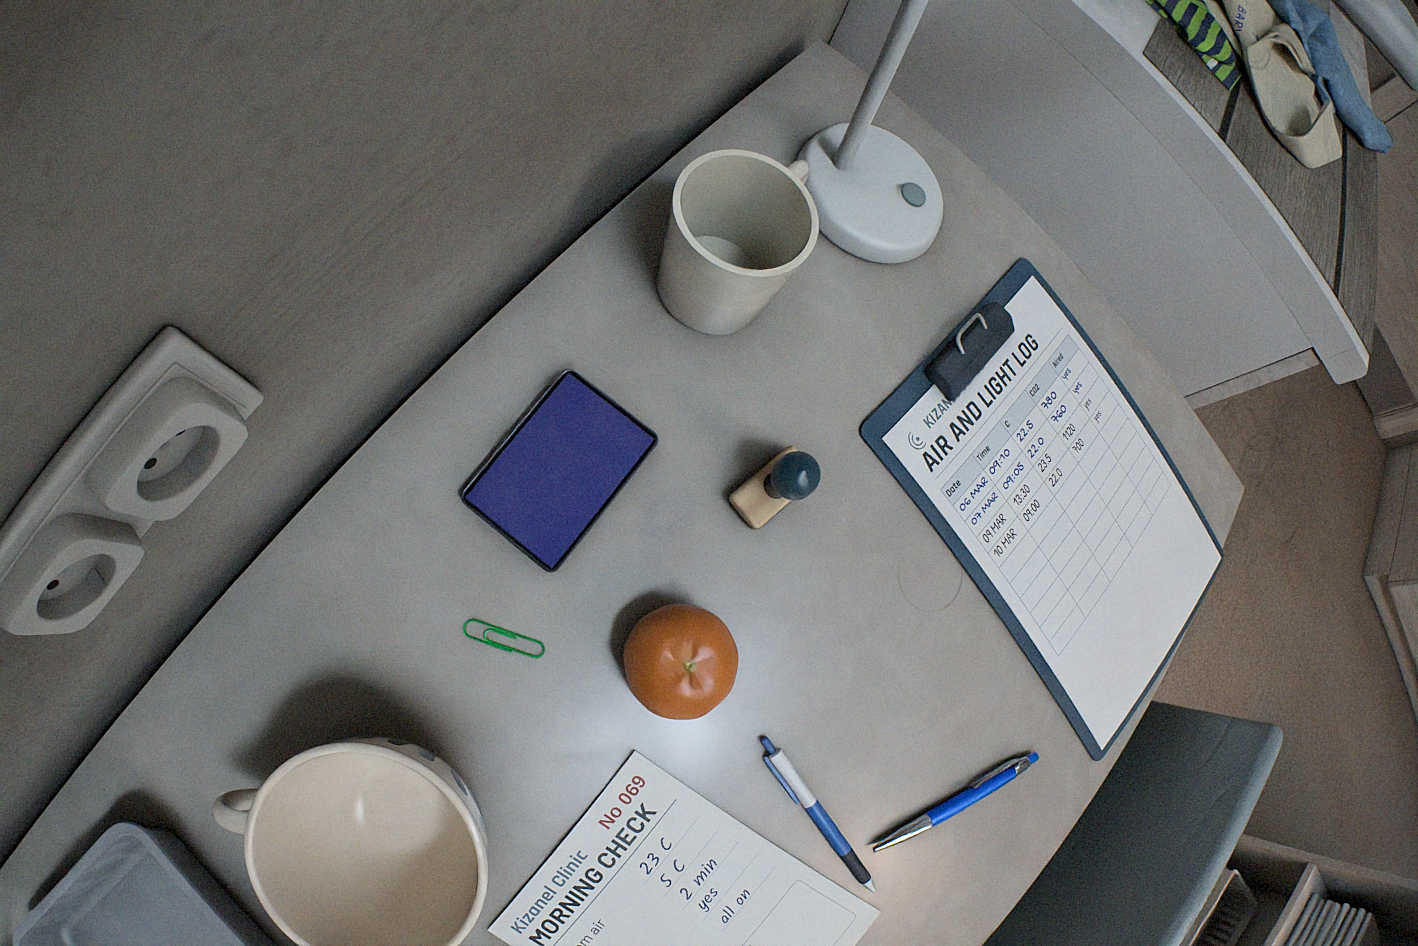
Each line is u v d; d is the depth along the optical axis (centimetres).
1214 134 29.8
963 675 37.9
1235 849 83.3
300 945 26.8
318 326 29.2
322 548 39.3
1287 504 114.0
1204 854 28.5
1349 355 28.3
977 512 39.2
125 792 36.7
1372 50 60.3
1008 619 38.2
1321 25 28.9
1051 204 47.1
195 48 13.6
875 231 40.6
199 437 25.6
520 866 36.3
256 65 15.6
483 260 37.6
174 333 20.5
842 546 39.3
